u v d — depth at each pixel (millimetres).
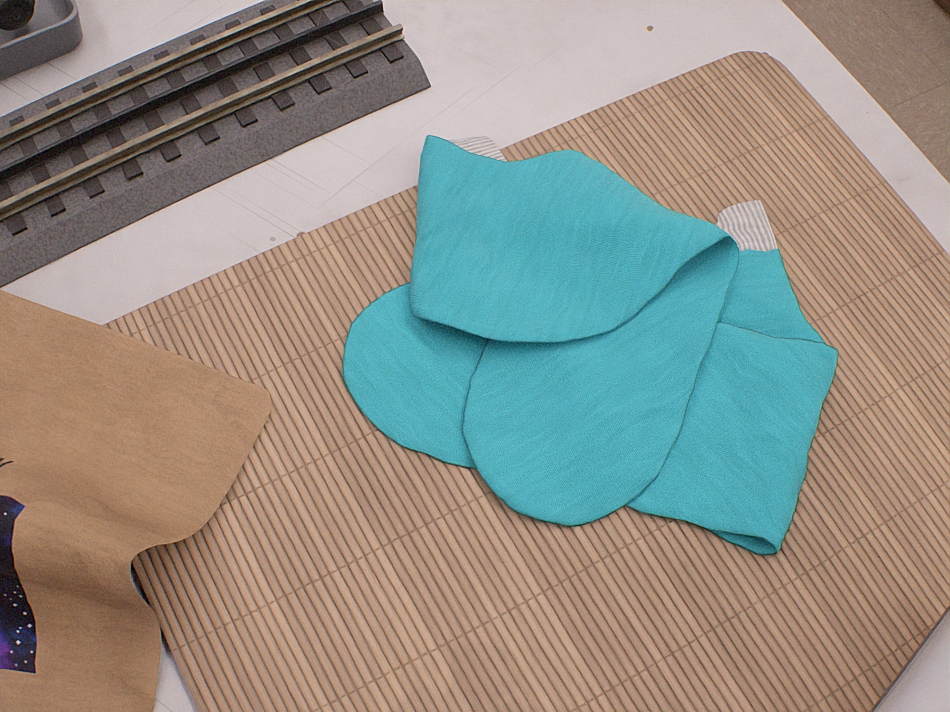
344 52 459
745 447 378
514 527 373
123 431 386
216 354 403
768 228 422
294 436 388
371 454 385
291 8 472
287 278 419
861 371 403
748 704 345
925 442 389
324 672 349
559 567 367
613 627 357
